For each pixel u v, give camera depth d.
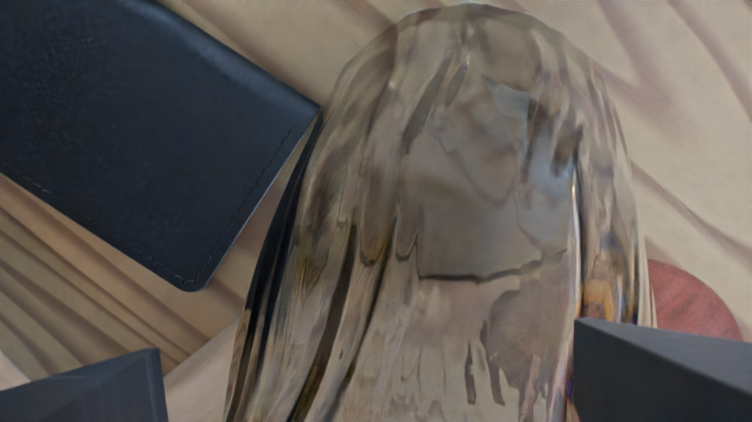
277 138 0.280
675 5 0.264
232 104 0.278
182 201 0.290
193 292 0.313
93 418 0.091
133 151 0.287
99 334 0.323
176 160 0.286
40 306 0.322
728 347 0.089
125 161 0.288
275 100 0.277
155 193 0.291
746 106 0.271
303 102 0.278
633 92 0.274
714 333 0.284
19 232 0.314
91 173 0.291
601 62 0.272
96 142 0.287
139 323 0.320
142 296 0.316
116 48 0.277
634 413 0.096
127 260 0.312
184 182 0.288
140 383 0.105
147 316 0.318
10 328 0.327
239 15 0.280
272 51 0.283
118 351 0.324
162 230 0.294
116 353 0.325
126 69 0.278
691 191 0.281
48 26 0.277
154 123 0.283
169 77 0.278
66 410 0.085
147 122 0.283
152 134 0.284
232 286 0.310
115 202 0.293
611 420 0.103
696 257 0.288
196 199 0.290
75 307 0.321
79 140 0.288
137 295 0.316
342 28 0.278
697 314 0.283
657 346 0.093
